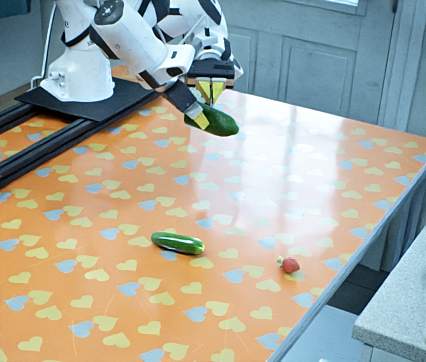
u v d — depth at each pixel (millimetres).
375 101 2969
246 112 2340
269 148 2144
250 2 3031
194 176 1996
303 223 1824
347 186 1980
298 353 2470
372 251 3266
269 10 3008
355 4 2835
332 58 2976
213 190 1939
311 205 1894
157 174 1998
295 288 1611
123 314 1522
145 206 1864
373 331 1466
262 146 2153
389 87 2902
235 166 2049
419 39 2754
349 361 2447
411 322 1488
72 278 1614
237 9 3073
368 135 2237
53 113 2291
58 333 1468
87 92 2237
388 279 1603
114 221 1803
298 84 3099
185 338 1469
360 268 3309
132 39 1558
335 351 2484
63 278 1613
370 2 2799
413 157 2131
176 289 1595
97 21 1553
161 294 1579
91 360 1410
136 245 1724
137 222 1803
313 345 2505
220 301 1566
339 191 1957
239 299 1574
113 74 2562
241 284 1616
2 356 1410
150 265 1662
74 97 2243
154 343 1454
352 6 2833
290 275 1649
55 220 1799
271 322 1516
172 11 1833
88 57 2191
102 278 1618
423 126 2919
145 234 1762
